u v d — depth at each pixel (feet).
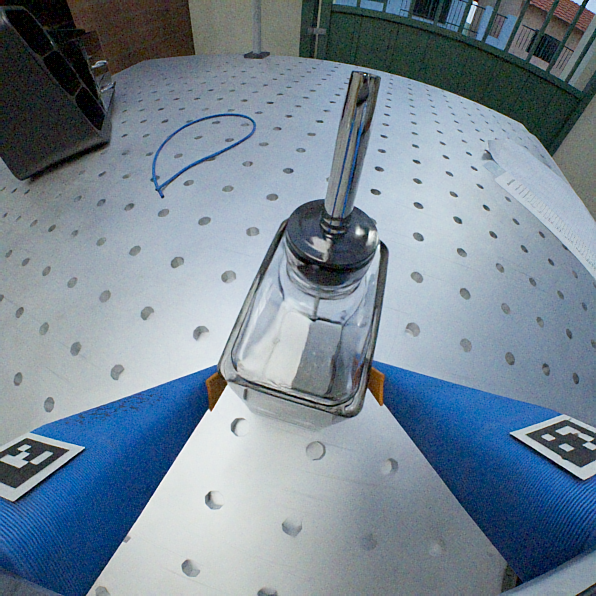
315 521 0.439
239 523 0.429
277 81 1.523
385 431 0.535
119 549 0.365
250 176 0.918
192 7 2.486
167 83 1.567
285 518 0.440
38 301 0.632
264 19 2.608
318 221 0.256
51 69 0.762
